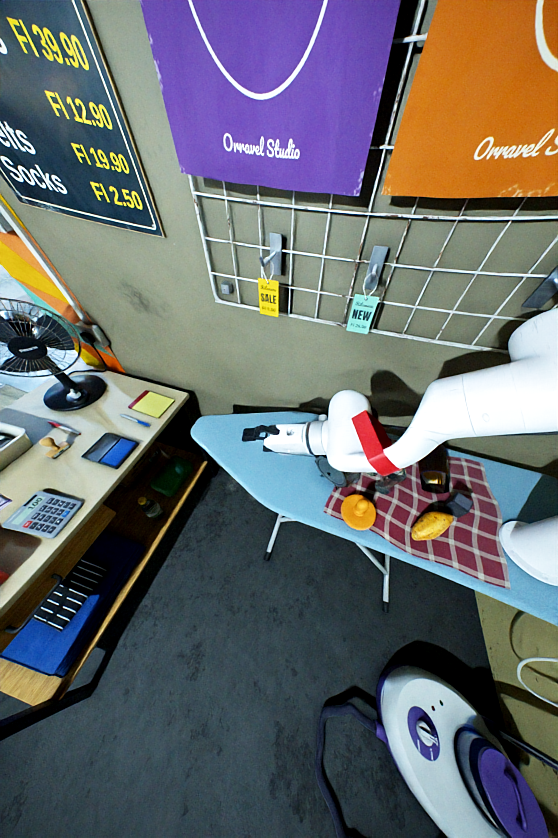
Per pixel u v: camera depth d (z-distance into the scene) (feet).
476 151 1.209
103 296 2.954
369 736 3.454
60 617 3.334
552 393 0.866
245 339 2.712
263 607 4.141
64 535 2.437
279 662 3.780
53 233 2.574
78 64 1.666
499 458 2.801
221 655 3.817
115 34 1.555
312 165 1.398
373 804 3.224
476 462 2.610
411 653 3.887
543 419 0.902
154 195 1.997
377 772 3.326
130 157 1.861
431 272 1.712
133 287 2.707
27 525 2.440
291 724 3.477
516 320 1.825
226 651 3.841
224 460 2.576
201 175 1.615
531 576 2.023
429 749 3.059
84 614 3.386
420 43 1.252
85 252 2.598
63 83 1.749
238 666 3.754
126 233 2.297
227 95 1.333
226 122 1.392
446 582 4.426
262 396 3.336
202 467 4.899
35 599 2.396
